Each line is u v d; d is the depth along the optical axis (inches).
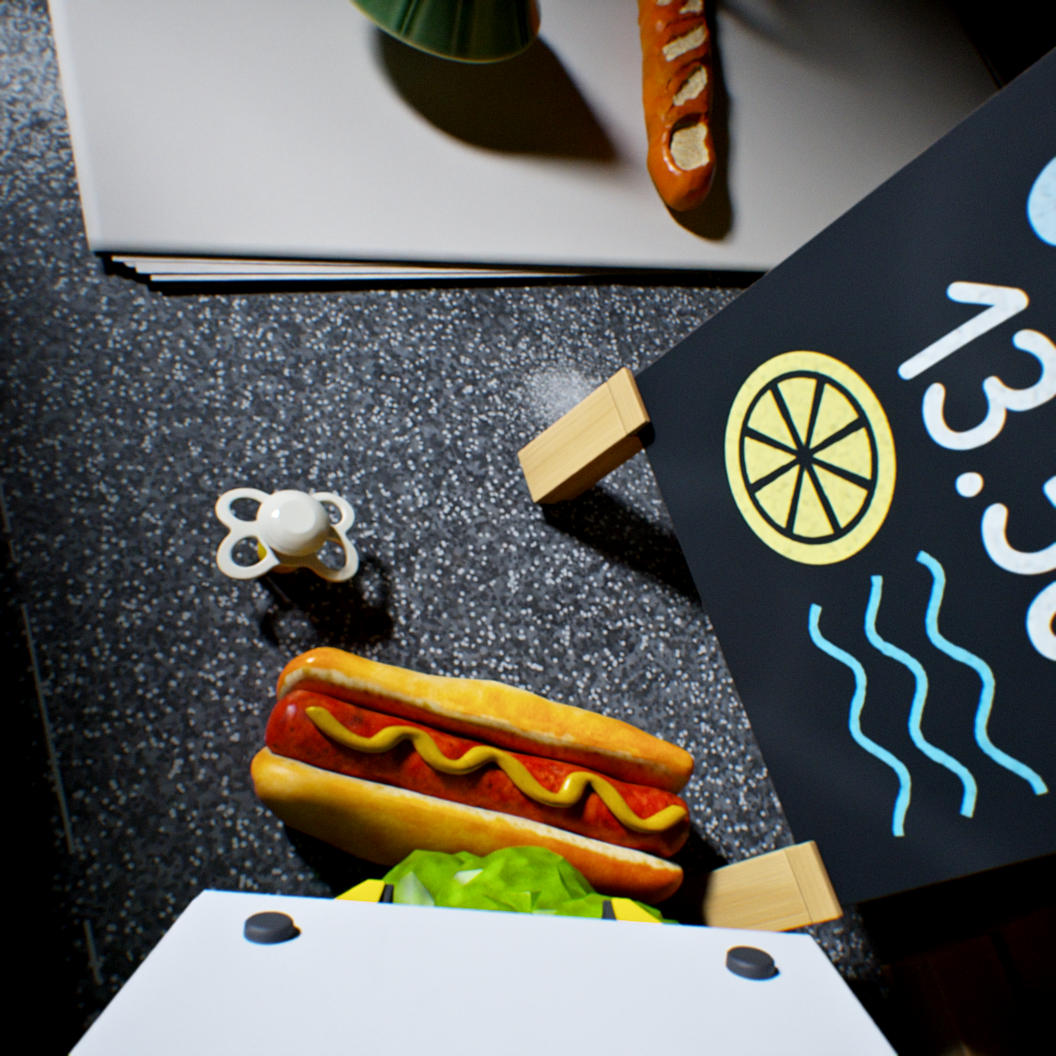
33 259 14.93
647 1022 4.25
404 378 16.71
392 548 15.24
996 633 11.33
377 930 4.94
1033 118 11.13
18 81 16.19
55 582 13.05
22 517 13.25
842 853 12.62
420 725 12.65
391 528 15.39
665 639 16.54
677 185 20.30
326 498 14.21
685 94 21.36
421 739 12.23
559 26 22.21
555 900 9.97
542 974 4.61
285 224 16.75
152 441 14.43
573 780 12.71
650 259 20.06
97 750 12.39
